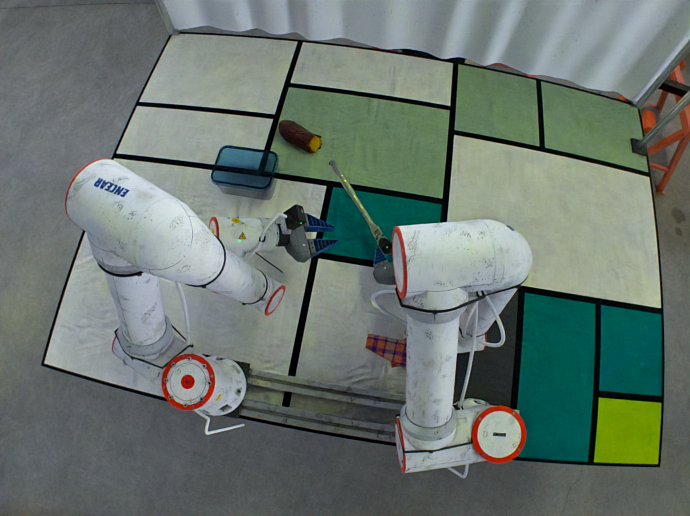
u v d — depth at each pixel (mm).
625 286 1177
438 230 642
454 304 654
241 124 1335
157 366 830
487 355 1111
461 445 794
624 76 1338
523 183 1280
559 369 1099
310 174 1278
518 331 1132
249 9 1391
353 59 1429
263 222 941
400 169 1287
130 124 1337
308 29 1414
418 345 708
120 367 1084
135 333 780
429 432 774
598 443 1032
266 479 1780
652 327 1136
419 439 782
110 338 1109
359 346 1116
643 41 1167
